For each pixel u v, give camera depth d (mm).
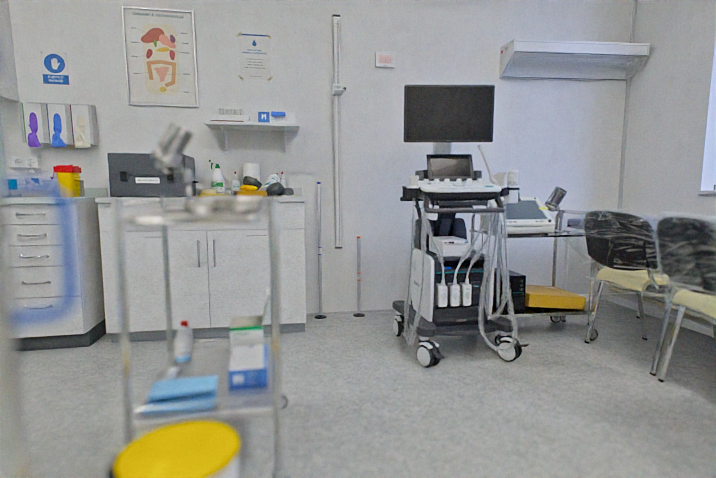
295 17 3341
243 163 3392
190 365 1783
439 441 1814
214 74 3294
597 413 2047
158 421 1374
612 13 3731
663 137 3497
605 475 1615
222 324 3019
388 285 3677
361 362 2624
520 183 3765
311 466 1656
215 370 1732
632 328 3270
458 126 2727
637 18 3737
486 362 2625
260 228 2990
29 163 3058
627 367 2567
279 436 1445
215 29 3264
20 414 596
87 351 2839
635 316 3571
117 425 1957
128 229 2861
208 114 3316
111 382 2385
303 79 3397
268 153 3413
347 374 2457
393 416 2009
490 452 1742
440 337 3059
